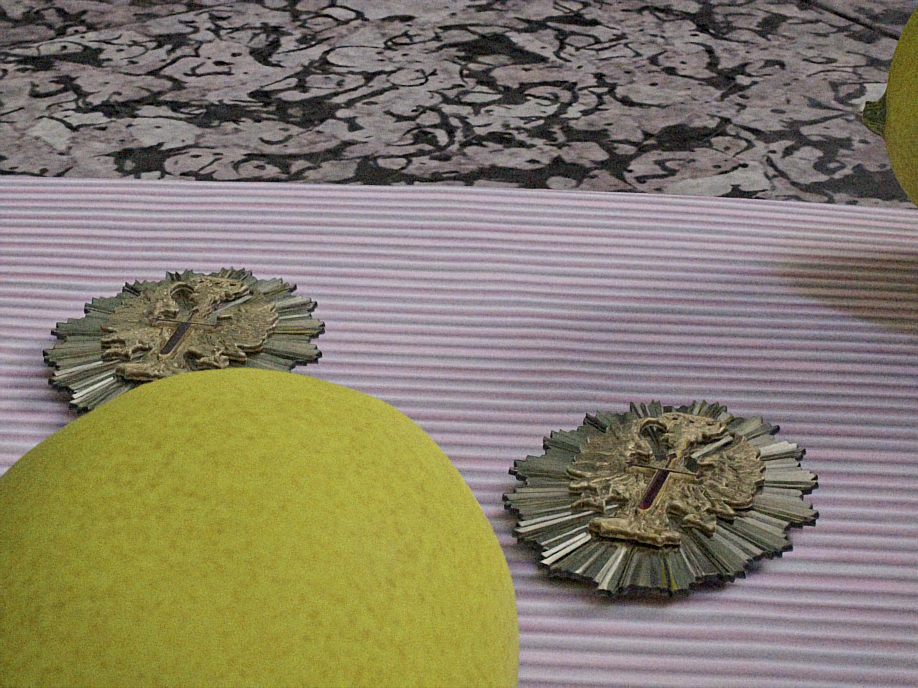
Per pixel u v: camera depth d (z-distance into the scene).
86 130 0.615
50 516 0.286
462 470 0.433
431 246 0.519
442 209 0.536
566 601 0.393
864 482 0.426
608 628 0.386
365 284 0.503
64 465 0.293
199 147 0.604
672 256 0.513
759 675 0.373
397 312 0.491
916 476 0.428
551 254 0.514
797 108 0.622
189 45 0.670
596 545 0.401
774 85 0.637
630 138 0.605
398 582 0.284
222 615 0.273
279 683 0.270
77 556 0.279
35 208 0.542
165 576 0.275
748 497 0.410
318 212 0.536
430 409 0.454
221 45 0.669
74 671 0.270
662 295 0.496
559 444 0.432
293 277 0.506
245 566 0.277
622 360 0.470
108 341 0.467
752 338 0.478
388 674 0.277
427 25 0.682
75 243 0.524
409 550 0.287
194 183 0.555
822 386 0.459
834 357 0.470
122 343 0.467
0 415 0.453
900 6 0.691
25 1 0.705
